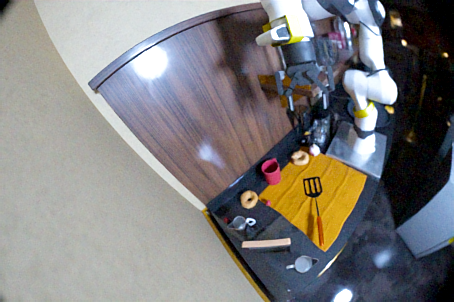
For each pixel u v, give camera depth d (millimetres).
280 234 511
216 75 441
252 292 348
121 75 307
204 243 410
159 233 246
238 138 604
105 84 294
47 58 125
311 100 741
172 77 381
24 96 66
